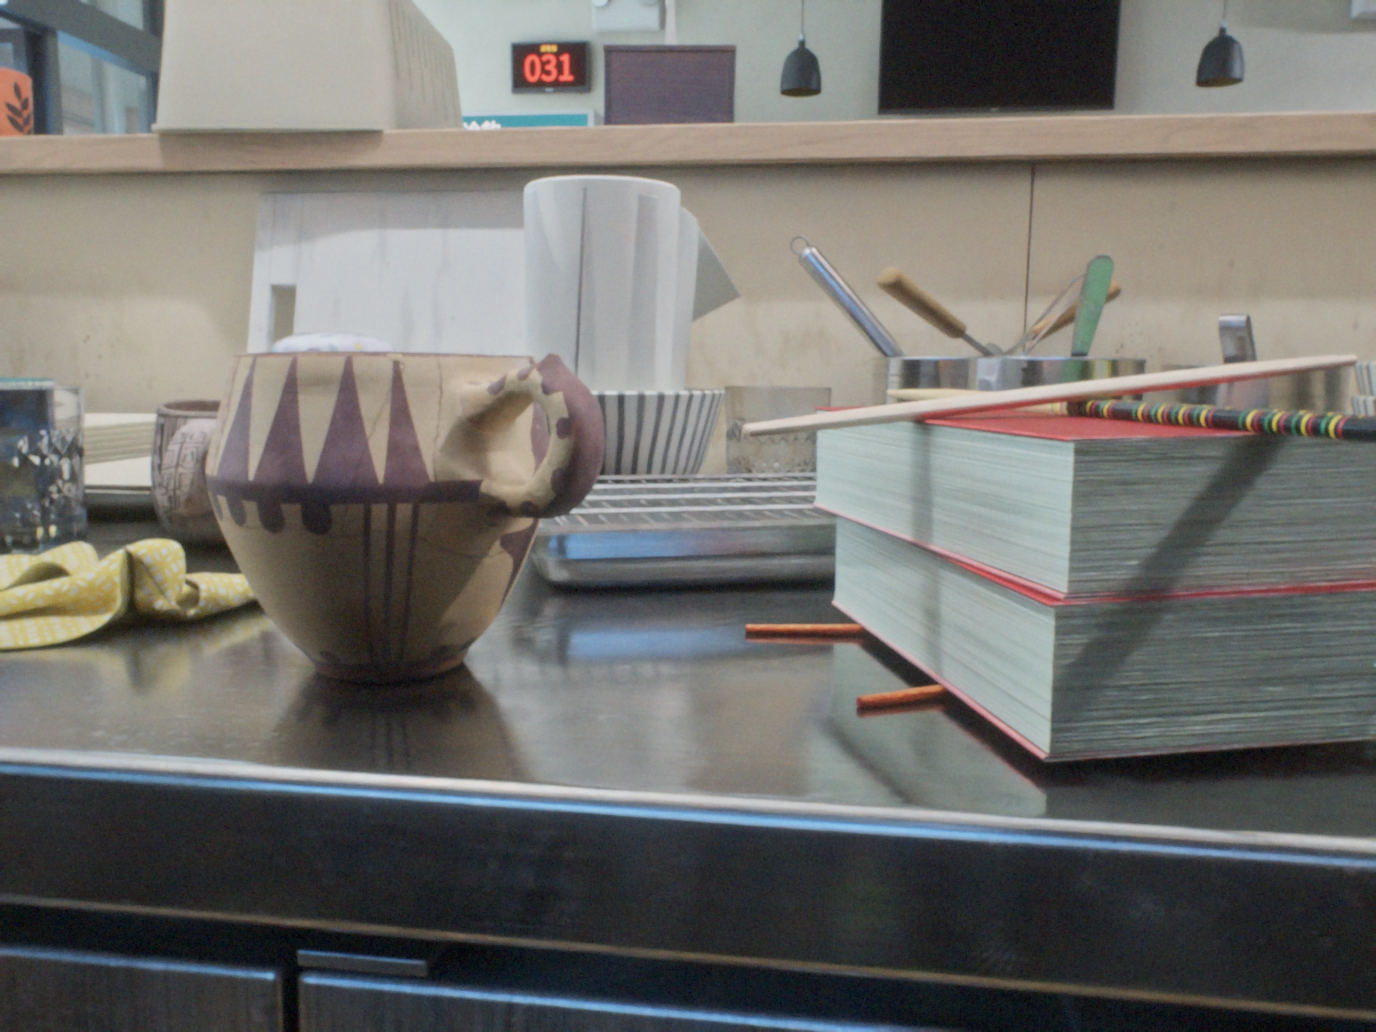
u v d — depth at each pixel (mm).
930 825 279
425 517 351
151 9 5082
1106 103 4536
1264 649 313
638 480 724
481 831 295
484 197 1018
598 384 758
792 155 950
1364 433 273
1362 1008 268
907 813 281
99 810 311
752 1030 304
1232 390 828
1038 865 275
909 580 407
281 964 328
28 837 315
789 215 996
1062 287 971
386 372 349
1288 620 312
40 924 348
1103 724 307
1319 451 315
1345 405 838
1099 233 961
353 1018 322
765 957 289
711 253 878
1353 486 319
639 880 290
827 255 996
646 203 752
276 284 1039
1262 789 297
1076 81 4541
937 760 316
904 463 401
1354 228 932
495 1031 316
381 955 320
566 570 534
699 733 337
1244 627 310
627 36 4857
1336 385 823
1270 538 315
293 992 332
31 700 362
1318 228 936
